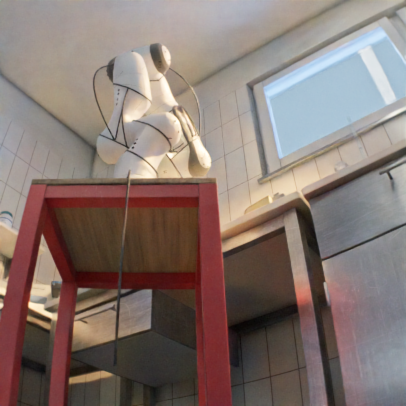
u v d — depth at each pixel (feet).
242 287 4.994
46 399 4.583
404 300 2.824
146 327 4.333
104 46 9.101
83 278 3.849
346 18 7.989
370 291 3.032
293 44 8.578
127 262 3.805
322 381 2.910
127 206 3.041
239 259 4.537
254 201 7.039
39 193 2.955
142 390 6.378
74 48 9.076
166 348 4.746
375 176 3.506
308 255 3.677
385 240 3.162
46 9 8.250
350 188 3.608
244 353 5.699
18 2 8.025
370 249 3.208
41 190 2.973
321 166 6.554
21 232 2.741
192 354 4.912
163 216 3.331
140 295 4.629
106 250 3.657
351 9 8.041
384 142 6.030
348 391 2.724
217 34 9.008
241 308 5.408
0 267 7.501
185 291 5.020
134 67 4.305
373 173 3.533
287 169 6.913
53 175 9.710
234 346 5.442
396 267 2.993
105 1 8.255
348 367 2.825
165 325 4.523
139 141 3.936
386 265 3.054
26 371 6.961
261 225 4.064
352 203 3.522
